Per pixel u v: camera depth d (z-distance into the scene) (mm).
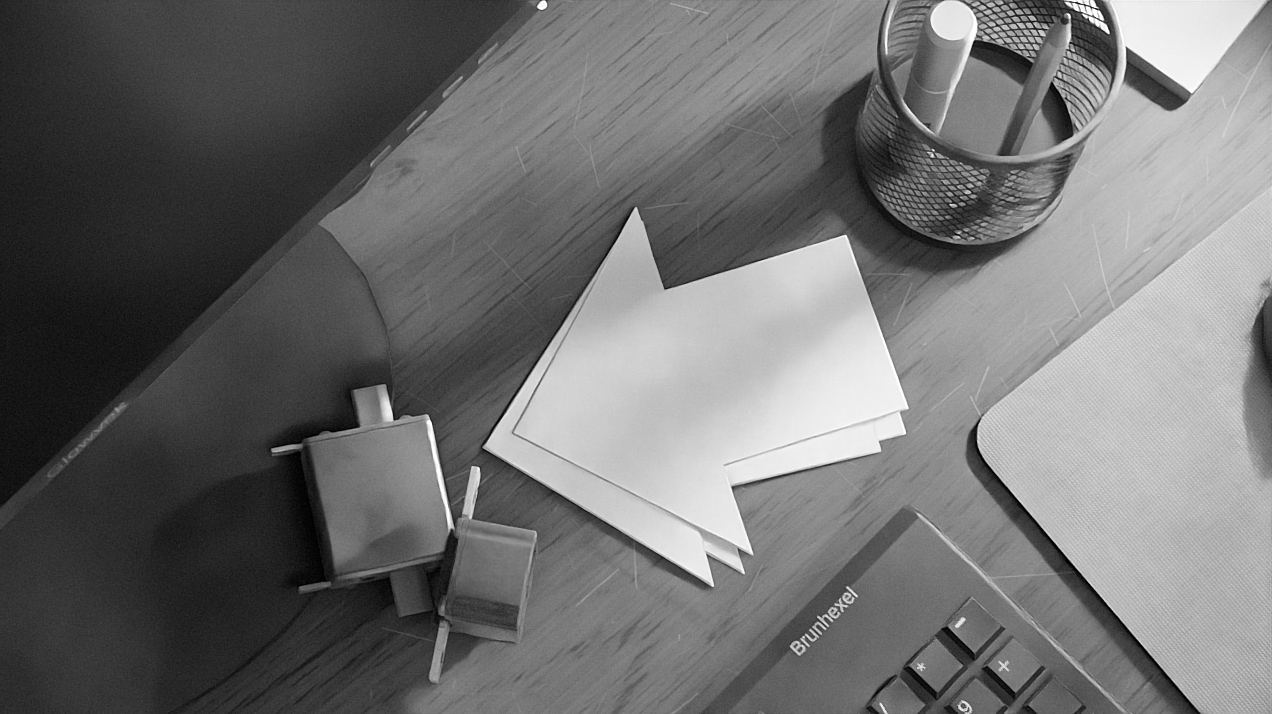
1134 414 874
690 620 859
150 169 669
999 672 833
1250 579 859
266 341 870
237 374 866
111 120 627
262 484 857
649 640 857
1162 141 905
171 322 768
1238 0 909
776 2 919
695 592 862
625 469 870
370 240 895
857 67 913
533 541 798
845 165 903
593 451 872
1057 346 885
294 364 869
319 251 884
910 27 917
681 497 867
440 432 876
